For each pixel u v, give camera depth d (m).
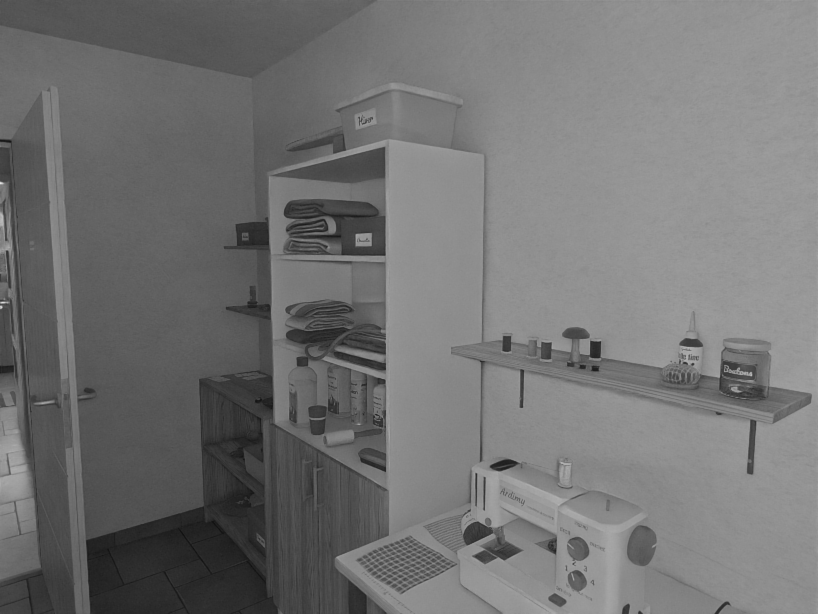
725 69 1.181
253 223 2.715
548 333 1.593
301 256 1.924
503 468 1.258
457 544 1.469
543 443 1.632
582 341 1.504
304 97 2.645
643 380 1.197
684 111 1.253
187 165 2.930
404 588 1.277
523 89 1.609
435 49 1.896
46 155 1.696
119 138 2.717
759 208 1.146
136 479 2.897
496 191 1.716
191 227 2.969
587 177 1.460
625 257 1.389
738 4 1.154
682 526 1.318
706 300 1.241
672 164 1.282
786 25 1.090
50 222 1.717
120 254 2.762
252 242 2.751
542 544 1.459
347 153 1.649
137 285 2.823
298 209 2.070
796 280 1.103
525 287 1.649
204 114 2.964
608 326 1.439
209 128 2.986
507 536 1.345
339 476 1.771
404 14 2.015
